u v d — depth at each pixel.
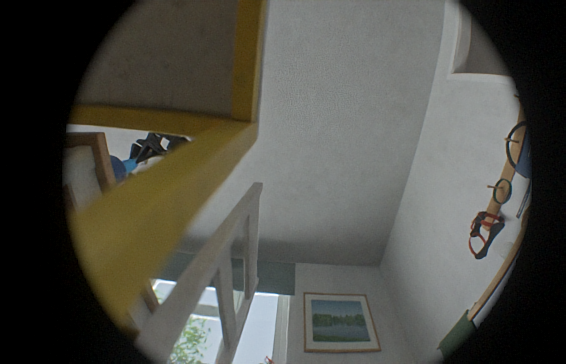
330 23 1.559
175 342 0.200
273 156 2.010
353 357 1.578
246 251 0.524
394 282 2.135
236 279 2.163
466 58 1.392
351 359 1.562
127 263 0.081
